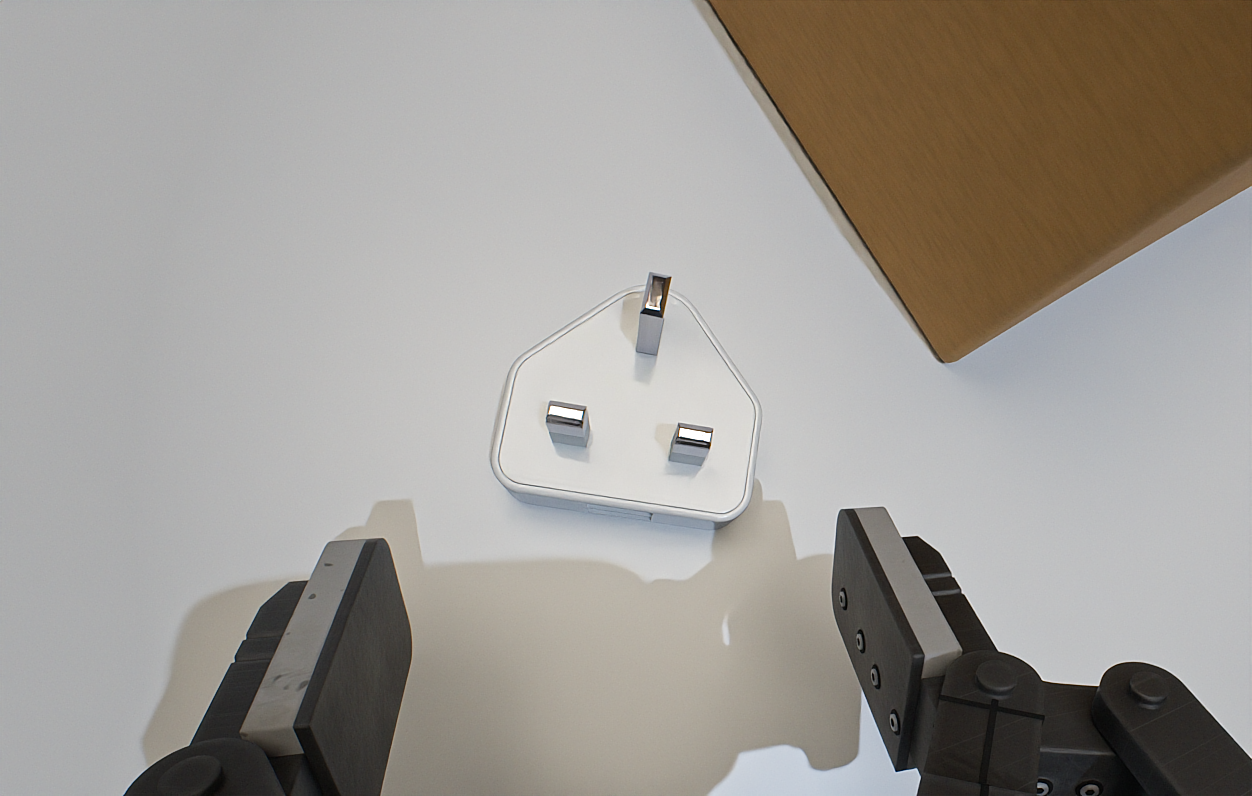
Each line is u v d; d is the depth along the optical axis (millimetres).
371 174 144
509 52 161
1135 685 97
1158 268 240
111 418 117
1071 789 98
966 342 186
